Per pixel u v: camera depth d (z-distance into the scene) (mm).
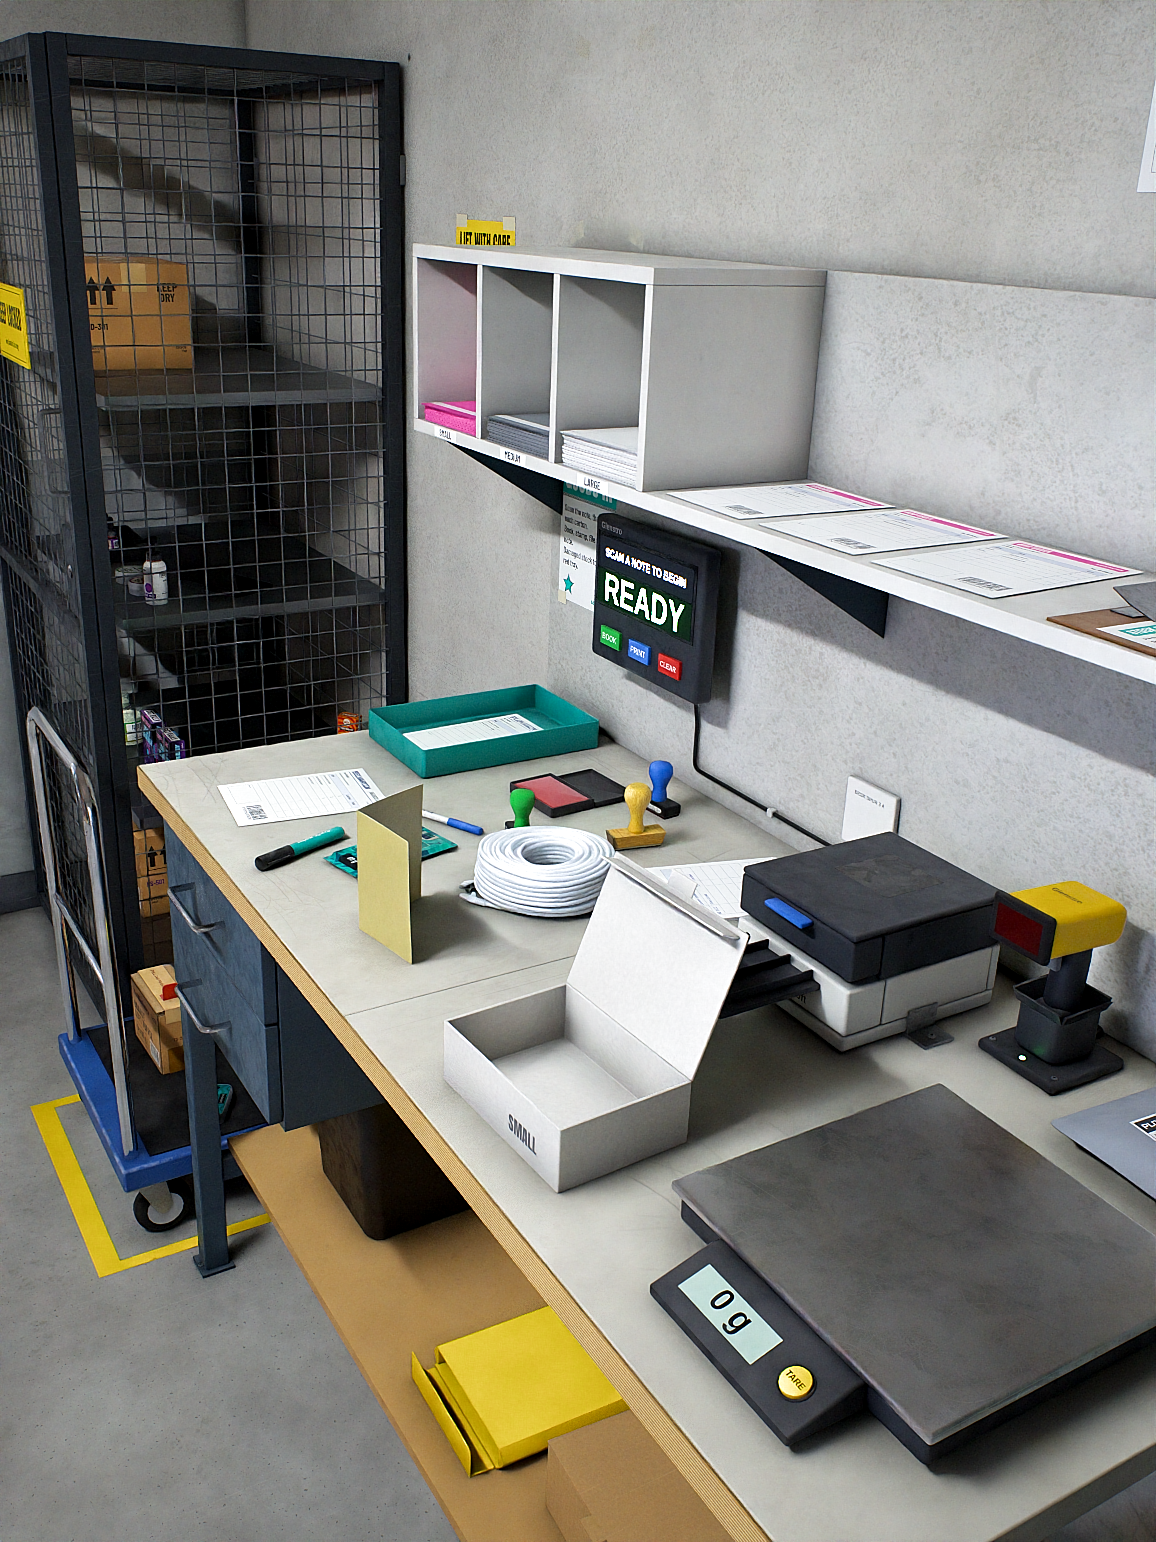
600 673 2242
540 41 2140
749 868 1510
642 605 1980
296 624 3484
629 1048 1334
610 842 1860
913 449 1586
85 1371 2177
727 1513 943
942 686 1606
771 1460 962
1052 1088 1370
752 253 1801
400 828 1652
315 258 3015
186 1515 1948
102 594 2559
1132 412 1337
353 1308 2006
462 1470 1758
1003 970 1584
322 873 1766
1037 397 1428
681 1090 1258
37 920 3501
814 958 1436
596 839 1760
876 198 1603
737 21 1755
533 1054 1402
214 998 1975
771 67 1716
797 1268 1070
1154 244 1313
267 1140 2354
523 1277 2077
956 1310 1035
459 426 2008
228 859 1794
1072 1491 948
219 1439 2068
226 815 1919
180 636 3531
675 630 1920
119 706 2644
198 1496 1977
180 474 3397
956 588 1260
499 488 2477
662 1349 1051
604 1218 1185
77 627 2608
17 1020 3081
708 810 1996
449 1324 1985
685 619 1896
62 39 2238
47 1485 1984
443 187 2476
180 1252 2428
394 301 2656
